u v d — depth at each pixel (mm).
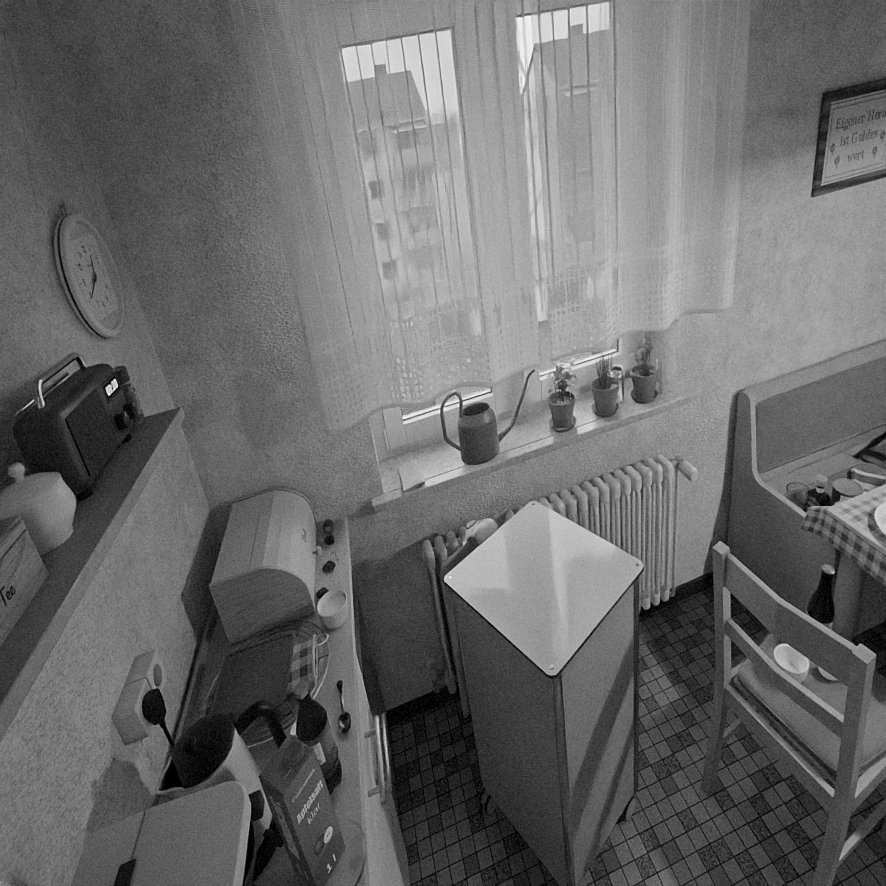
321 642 1321
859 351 2213
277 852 946
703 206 1703
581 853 1502
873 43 1826
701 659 2167
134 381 1313
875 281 2176
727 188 1663
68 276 1061
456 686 2197
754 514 2169
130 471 890
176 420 1074
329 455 1730
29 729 758
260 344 1558
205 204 1405
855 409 2230
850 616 1695
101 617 985
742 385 2147
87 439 839
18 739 735
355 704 1173
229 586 1334
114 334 1199
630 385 2181
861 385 2214
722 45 1535
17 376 880
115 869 653
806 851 1579
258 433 1640
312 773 837
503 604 1375
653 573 2186
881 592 2007
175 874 635
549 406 1953
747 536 2239
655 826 1703
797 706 1455
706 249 1753
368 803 1098
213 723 918
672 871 1597
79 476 811
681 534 2318
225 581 1326
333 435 1712
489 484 1946
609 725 1470
